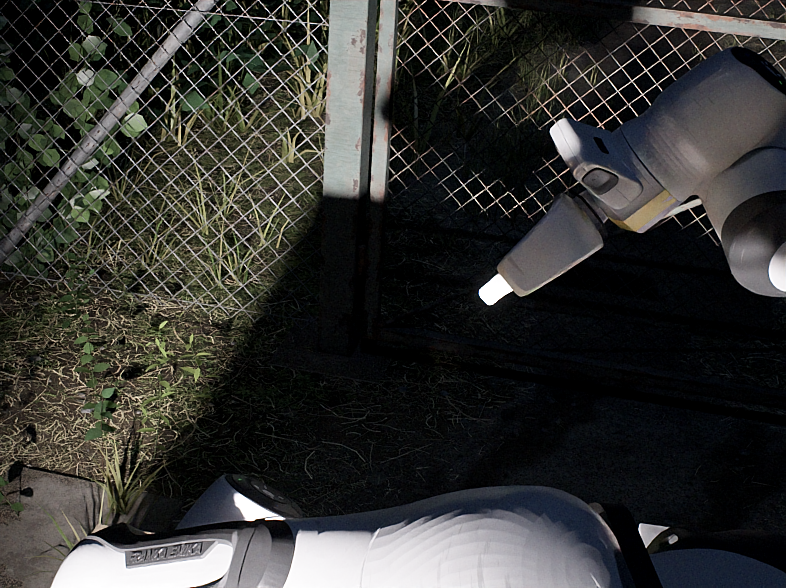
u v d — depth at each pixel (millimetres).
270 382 3329
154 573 732
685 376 3256
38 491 2819
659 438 3181
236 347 3492
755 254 1019
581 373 3309
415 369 3426
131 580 748
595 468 3042
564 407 3295
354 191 3247
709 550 586
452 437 3134
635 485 2985
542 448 3110
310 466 2985
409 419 3200
